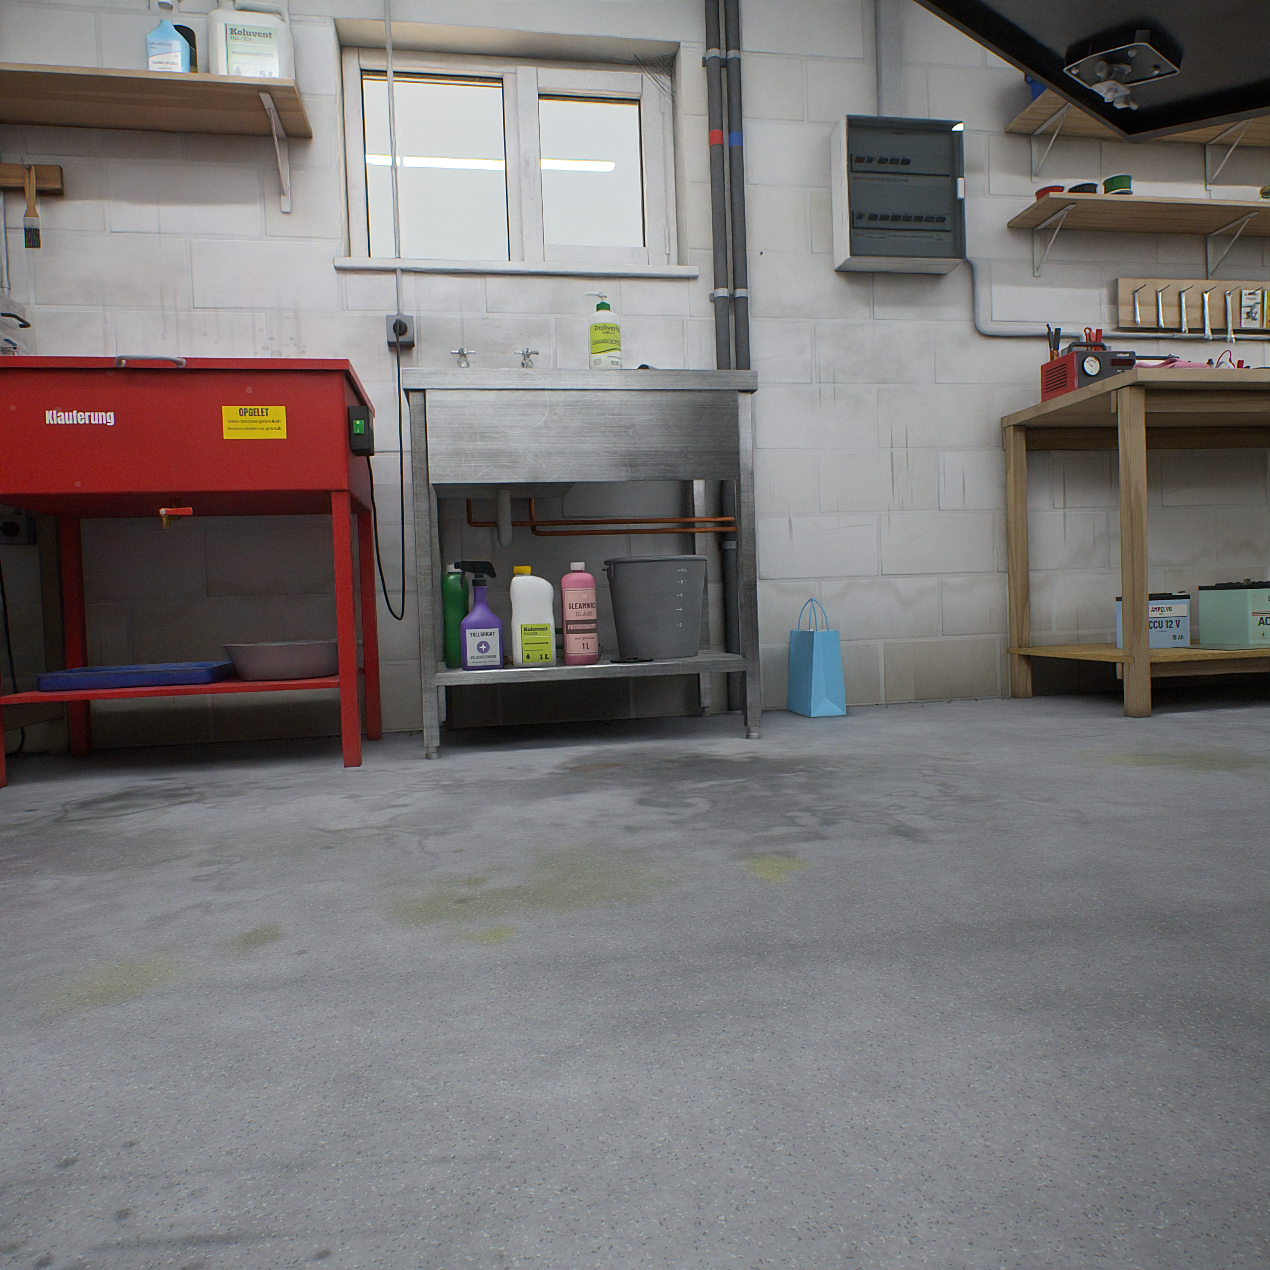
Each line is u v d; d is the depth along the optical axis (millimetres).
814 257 2802
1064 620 2971
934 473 2884
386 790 1763
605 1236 497
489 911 1037
